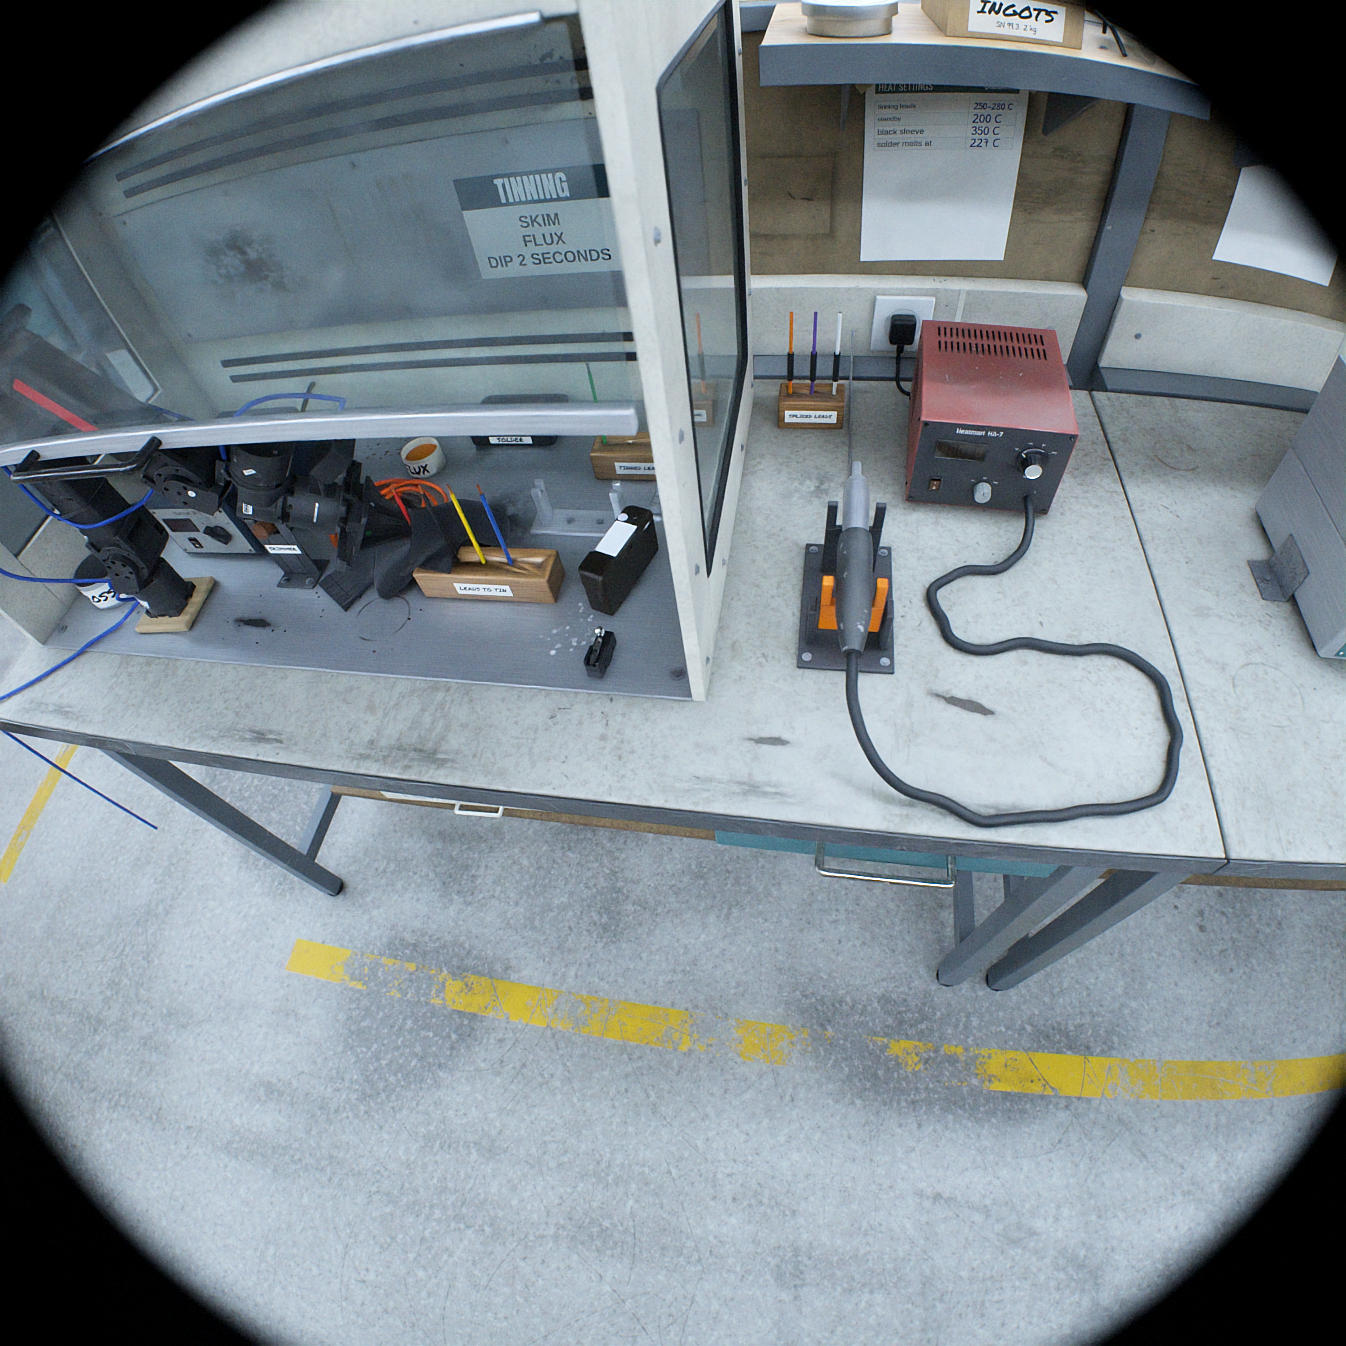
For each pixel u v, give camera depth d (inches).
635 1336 41.17
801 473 34.88
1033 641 27.17
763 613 29.98
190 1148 49.86
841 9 20.17
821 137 31.74
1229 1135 42.95
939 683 27.02
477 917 59.49
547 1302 42.80
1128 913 33.17
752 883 58.69
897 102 29.70
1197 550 29.45
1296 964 48.86
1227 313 33.09
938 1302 40.36
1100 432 34.57
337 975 57.59
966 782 24.56
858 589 25.19
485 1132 49.68
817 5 20.46
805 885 58.10
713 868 59.79
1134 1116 45.12
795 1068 50.26
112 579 30.24
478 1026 54.27
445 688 29.51
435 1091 51.66
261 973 58.21
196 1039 55.15
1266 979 48.72
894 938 54.84
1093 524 30.94
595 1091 50.75
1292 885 45.78
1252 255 31.19
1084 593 28.75
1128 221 31.17
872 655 27.83
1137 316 34.60
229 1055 54.23
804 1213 44.69
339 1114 51.08
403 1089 51.90
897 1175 45.36
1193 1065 46.29
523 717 28.23
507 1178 47.73
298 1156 49.37
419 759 27.61
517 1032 53.75
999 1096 47.37
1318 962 48.54
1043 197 31.95
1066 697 26.04
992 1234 42.34
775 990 53.63
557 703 28.44
